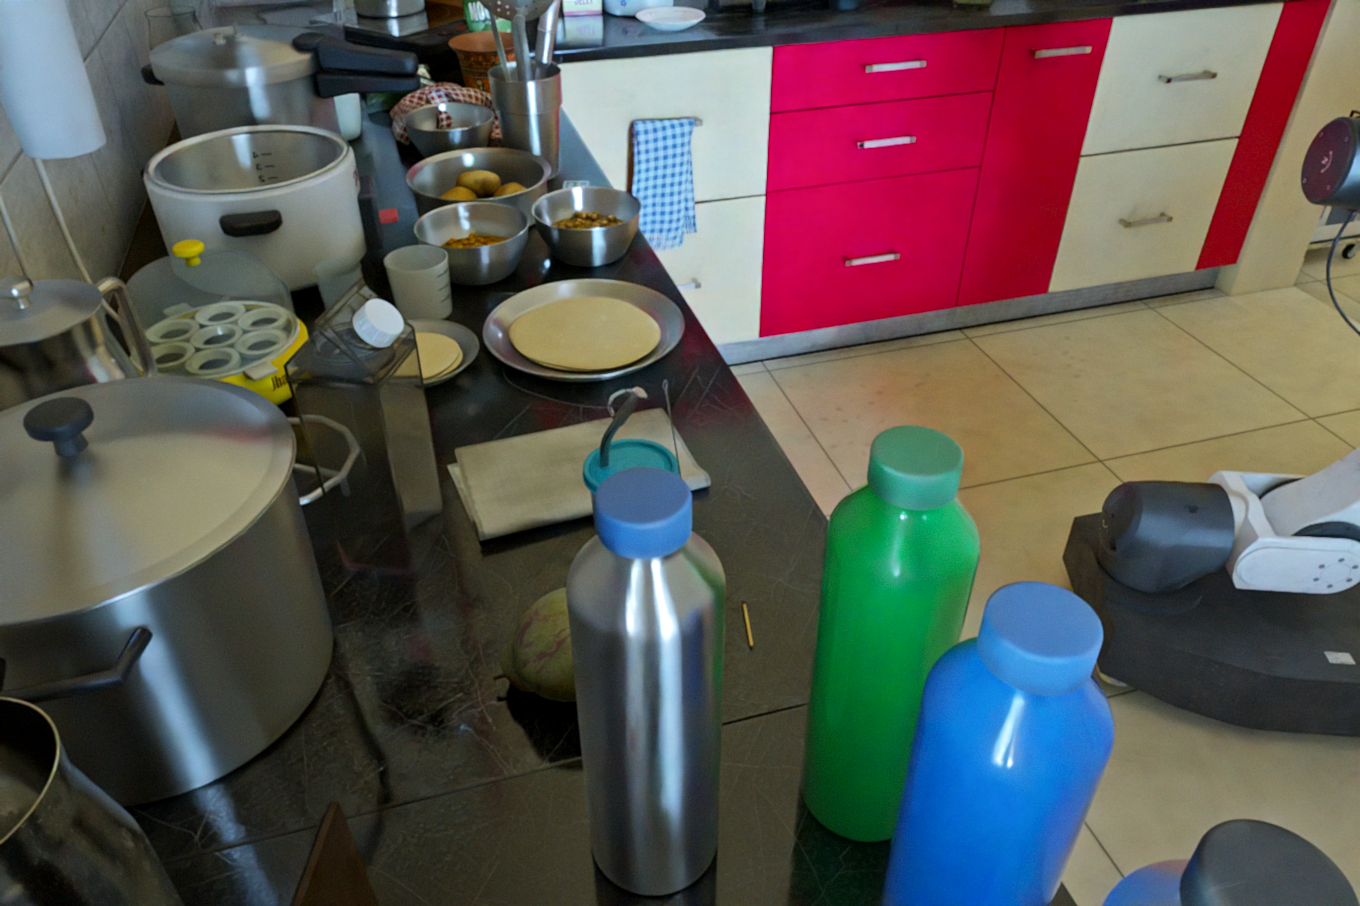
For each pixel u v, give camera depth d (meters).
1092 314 2.882
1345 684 1.562
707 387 0.982
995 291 2.707
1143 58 2.426
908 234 2.520
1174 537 1.621
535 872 0.567
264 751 0.635
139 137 1.410
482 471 0.868
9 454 0.569
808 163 2.326
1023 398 2.524
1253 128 2.645
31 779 0.471
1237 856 0.293
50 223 0.997
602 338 1.045
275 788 0.613
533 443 0.902
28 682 0.528
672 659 0.442
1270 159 2.722
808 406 2.499
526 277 1.180
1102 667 1.701
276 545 0.594
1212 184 2.713
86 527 0.527
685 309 1.114
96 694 0.541
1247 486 1.727
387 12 1.985
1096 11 2.296
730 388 0.980
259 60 1.265
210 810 0.601
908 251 2.550
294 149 1.210
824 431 2.410
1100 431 2.405
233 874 0.567
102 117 1.245
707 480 0.845
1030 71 2.357
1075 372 2.625
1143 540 1.635
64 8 0.160
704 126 2.202
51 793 0.398
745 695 0.670
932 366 2.652
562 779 0.617
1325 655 1.603
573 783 0.614
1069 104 2.440
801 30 2.130
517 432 0.921
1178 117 2.555
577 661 0.468
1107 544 1.693
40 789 0.479
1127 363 2.660
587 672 0.462
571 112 2.100
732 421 0.934
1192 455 2.325
